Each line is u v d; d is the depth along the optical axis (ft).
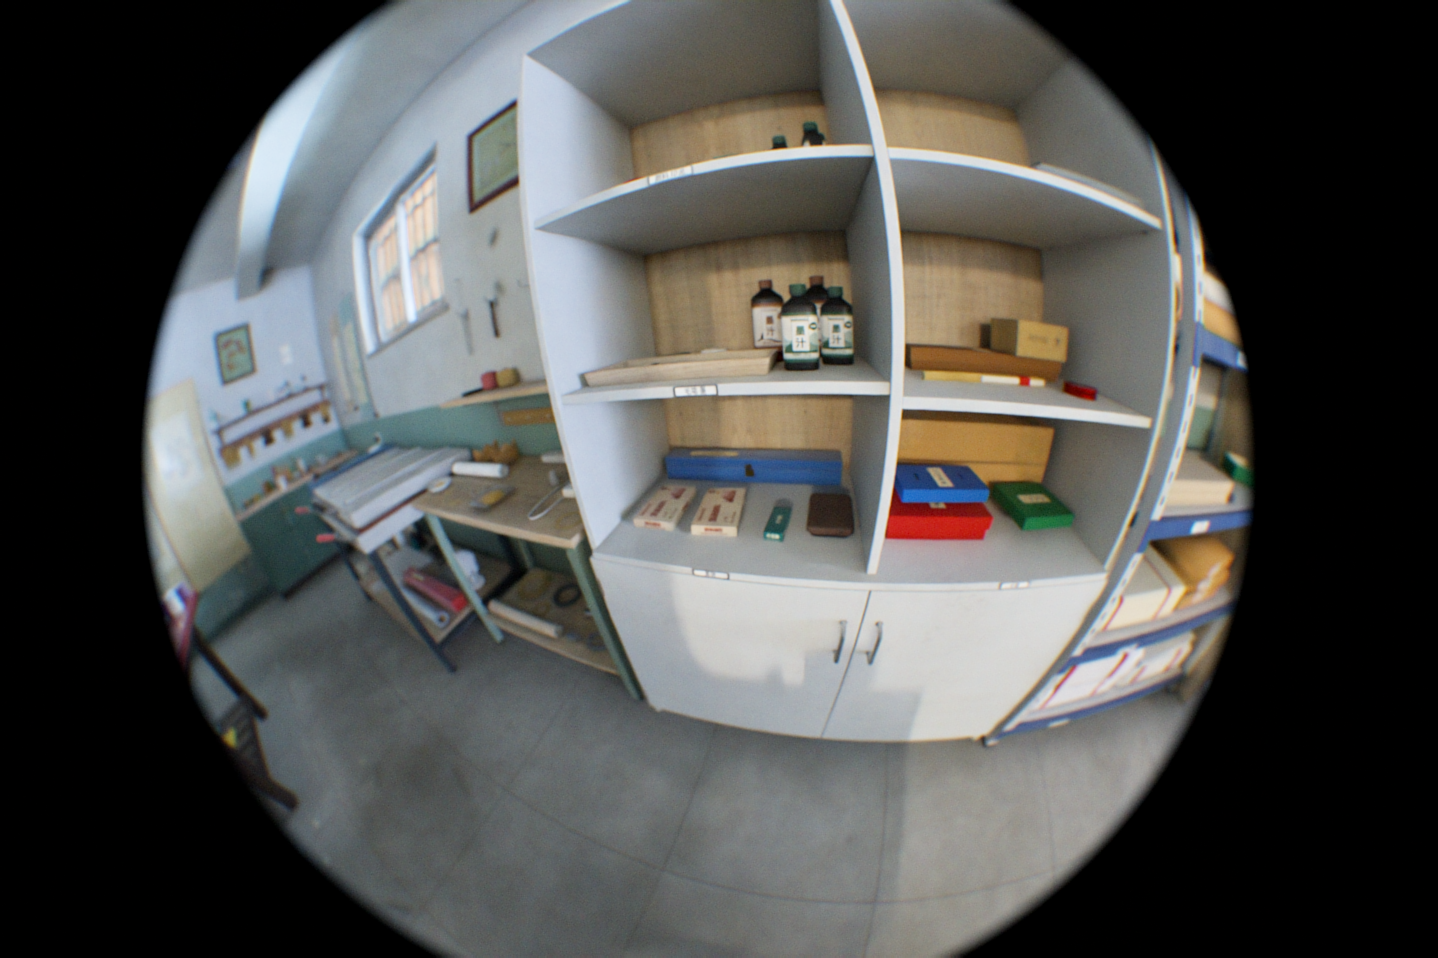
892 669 1.960
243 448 4.006
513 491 3.295
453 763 2.448
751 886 1.453
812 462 2.797
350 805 1.304
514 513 2.835
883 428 1.551
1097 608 1.218
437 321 3.987
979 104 1.182
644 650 2.709
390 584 3.071
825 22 0.758
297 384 5.519
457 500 3.220
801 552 2.079
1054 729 1.744
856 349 2.401
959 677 1.815
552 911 1.105
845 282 2.406
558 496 3.076
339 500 3.094
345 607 4.731
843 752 2.610
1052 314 1.692
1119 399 1.079
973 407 1.279
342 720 2.395
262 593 4.210
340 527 3.089
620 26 0.921
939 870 1.076
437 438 5.076
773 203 1.679
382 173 3.108
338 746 1.980
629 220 1.779
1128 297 0.816
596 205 1.435
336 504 2.969
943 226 1.747
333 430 7.210
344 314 4.903
